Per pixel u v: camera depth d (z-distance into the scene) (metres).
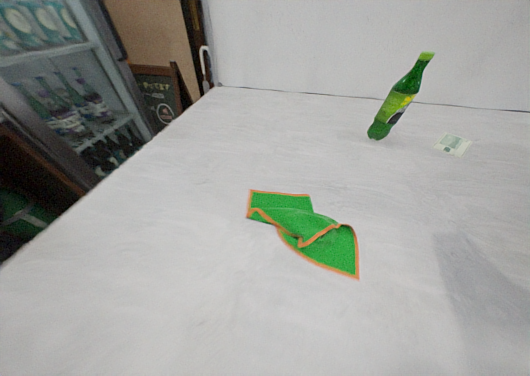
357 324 0.234
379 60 0.687
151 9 1.079
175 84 1.014
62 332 0.228
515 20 0.539
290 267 0.284
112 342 0.222
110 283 0.268
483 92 0.678
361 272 0.279
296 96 0.808
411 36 0.620
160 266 0.286
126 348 0.218
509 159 0.480
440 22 0.576
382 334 0.226
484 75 0.646
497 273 0.277
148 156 0.492
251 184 0.415
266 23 0.686
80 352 0.215
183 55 1.229
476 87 0.675
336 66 0.739
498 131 0.584
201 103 0.753
